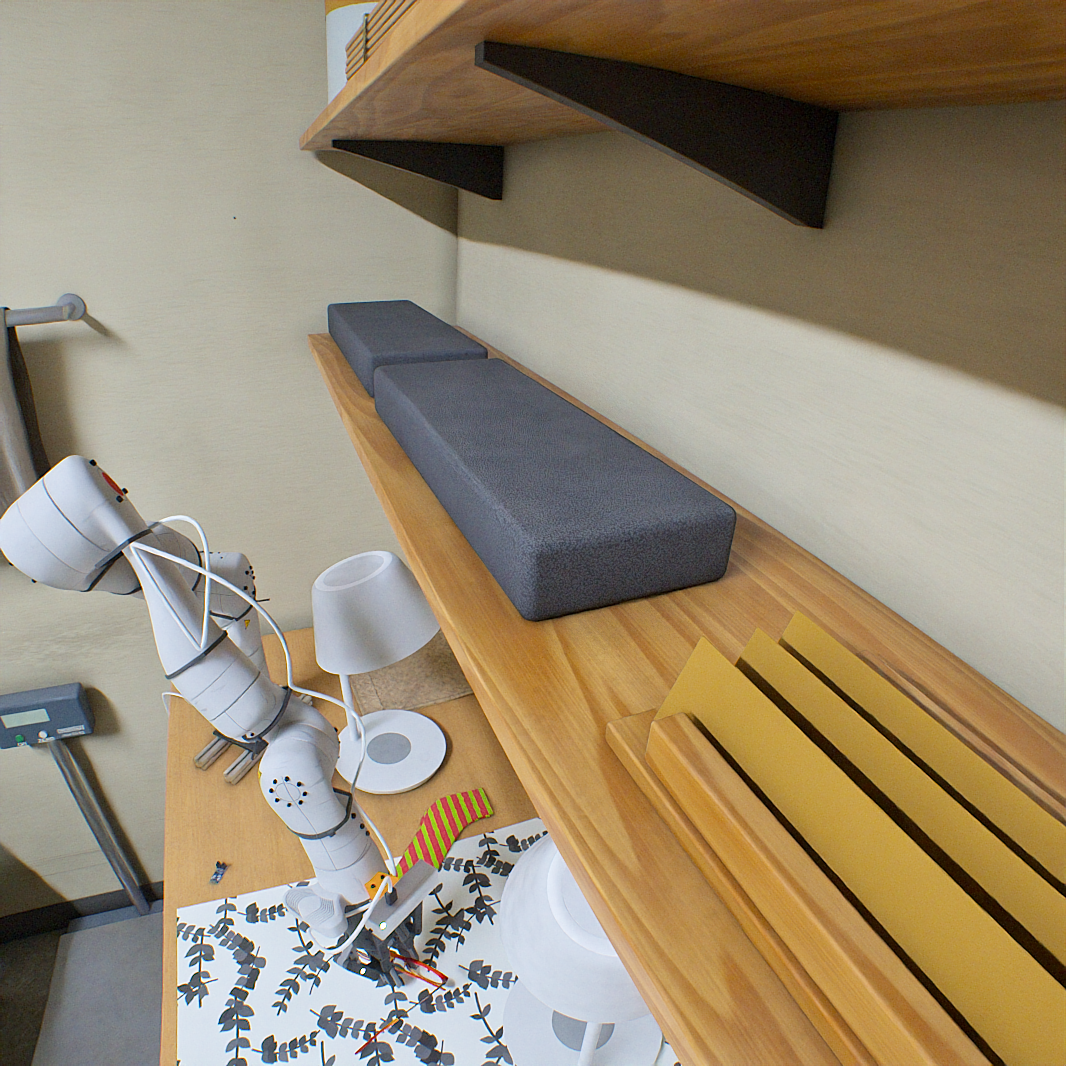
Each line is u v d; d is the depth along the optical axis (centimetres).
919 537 40.1
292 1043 64.4
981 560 36.0
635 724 30.4
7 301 89.4
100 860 143.2
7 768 122.7
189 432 111.9
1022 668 34.1
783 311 48.1
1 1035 123.8
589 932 47.8
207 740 105.7
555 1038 66.6
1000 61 22.9
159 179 91.6
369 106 51.7
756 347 51.6
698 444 60.9
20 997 130.8
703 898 23.5
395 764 103.6
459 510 47.1
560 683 34.6
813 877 20.4
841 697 28.5
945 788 23.5
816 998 18.7
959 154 32.4
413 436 56.6
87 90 82.0
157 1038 122.7
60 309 87.0
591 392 78.6
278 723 62.8
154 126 87.8
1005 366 32.7
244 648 95.5
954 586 38.0
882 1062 16.5
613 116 33.7
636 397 69.6
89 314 95.8
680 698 29.5
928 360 37.3
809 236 44.1
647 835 26.1
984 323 33.4
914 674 36.3
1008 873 18.6
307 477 125.5
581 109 33.6
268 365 112.9
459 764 107.0
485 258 104.6
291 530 128.8
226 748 104.4
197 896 79.6
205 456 115.0
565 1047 65.7
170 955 71.6
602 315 73.3
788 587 44.5
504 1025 67.6
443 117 59.3
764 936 20.9
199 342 105.9
